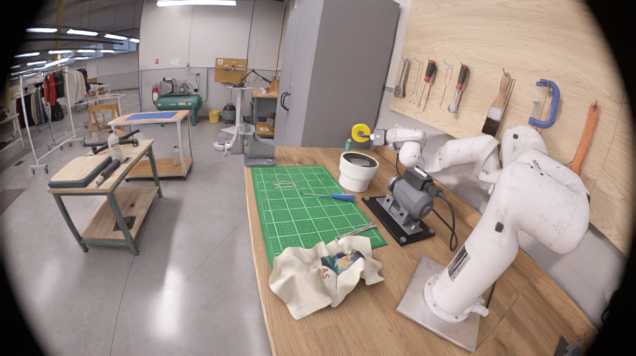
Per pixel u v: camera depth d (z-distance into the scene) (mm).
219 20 3400
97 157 974
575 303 199
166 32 3084
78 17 5348
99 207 1206
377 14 848
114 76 9181
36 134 2322
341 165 701
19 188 925
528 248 414
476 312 298
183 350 710
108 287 816
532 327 235
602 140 177
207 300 1024
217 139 3016
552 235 152
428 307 319
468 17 506
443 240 525
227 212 1794
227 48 3802
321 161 891
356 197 672
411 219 544
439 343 256
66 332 404
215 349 777
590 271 192
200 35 3428
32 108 2040
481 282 246
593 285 169
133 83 10112
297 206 574
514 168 210
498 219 223
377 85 1069
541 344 186
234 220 1721
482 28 469
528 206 182
